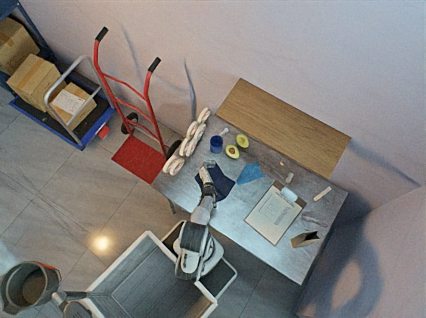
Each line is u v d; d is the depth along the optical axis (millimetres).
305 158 1564
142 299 2298
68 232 2650
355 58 1222
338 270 2038
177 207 2721
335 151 1577
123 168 2832
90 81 3116
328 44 1238
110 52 2372
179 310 2279
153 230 2658
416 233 1406
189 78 2026
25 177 2800
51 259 2581
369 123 1458
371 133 1504
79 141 2669
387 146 1516
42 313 2457
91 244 2619
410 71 1143
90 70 2906
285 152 1574
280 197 2011
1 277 2538
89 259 2582
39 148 2888
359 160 1724
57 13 2350
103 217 2691
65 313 1276
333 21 1150
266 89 1673
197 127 2169
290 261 1891
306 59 1358
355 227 2199
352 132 1571
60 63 3179
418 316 1092
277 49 1404
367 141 1565
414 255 1322
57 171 2819
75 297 1643
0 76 2757
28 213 2699
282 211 1983
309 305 2187
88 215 2695
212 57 1714
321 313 1906
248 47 1496
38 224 2670
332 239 2557
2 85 2852
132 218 2689
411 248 1374
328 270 2221
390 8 1010
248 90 1686
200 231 1342
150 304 2290
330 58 1286
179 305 2289
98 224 2672
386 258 1530
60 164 2840
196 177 2041
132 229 2660
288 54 1392
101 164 2842
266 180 2050
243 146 2093
